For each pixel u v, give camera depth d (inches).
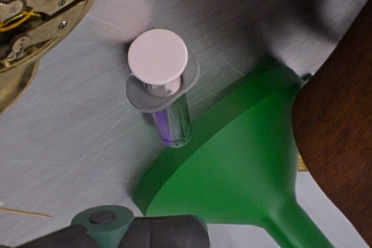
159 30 7.47
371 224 10.80
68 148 8.78
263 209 12.90
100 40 6.94
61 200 10.34
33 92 6.86
